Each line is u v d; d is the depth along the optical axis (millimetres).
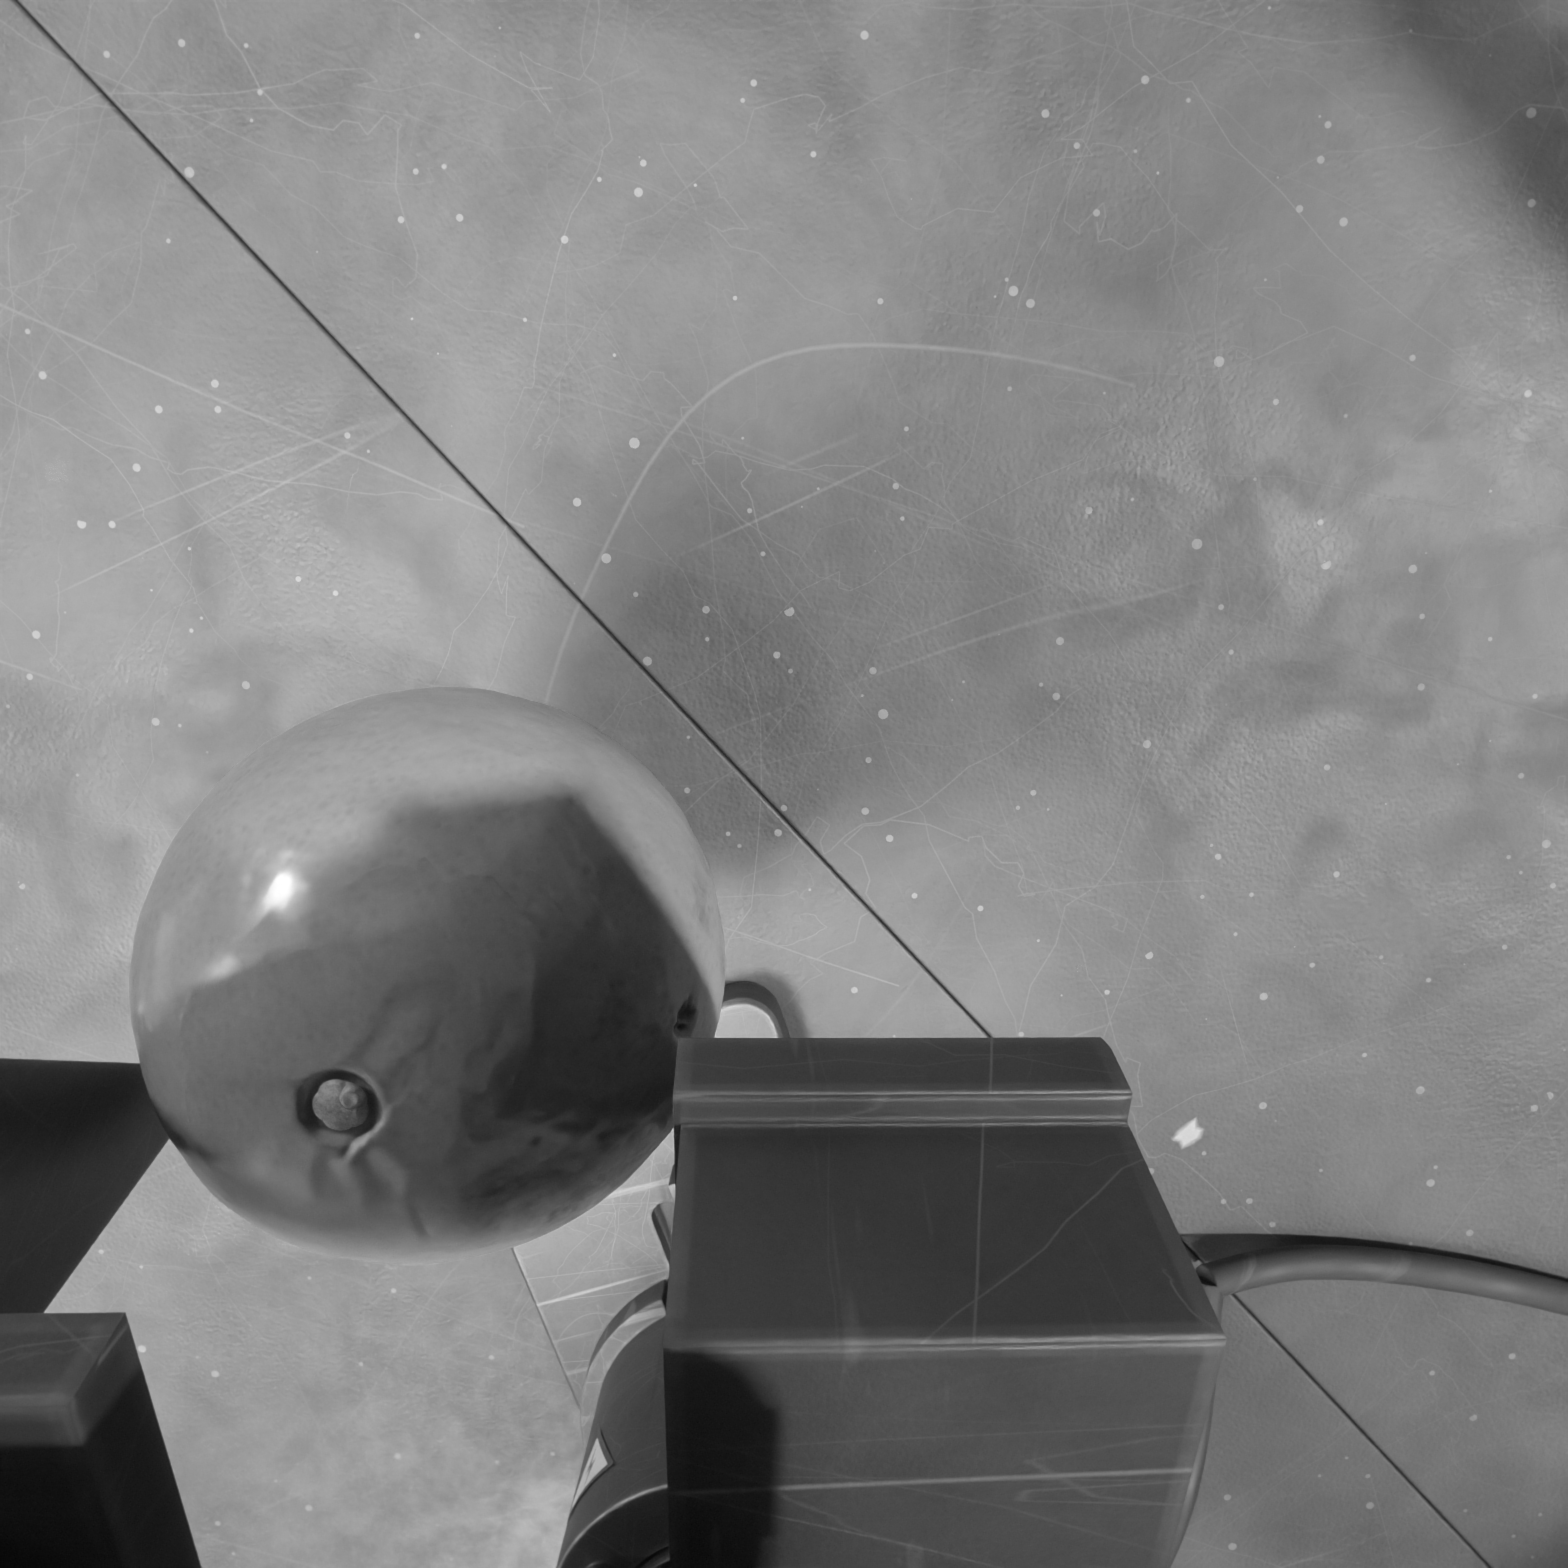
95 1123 131
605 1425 221
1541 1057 245
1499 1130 249
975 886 239
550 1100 120
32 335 218
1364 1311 259
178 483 224
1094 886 238
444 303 216
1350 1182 252
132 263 215
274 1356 266
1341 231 211
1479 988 242
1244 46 204
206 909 118
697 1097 59
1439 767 232
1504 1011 243
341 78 208
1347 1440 266
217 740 235
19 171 212
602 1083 124
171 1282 262
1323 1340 261
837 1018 246
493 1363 265
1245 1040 245
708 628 228
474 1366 266
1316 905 239
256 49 207
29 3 206
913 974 243
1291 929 240
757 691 231
